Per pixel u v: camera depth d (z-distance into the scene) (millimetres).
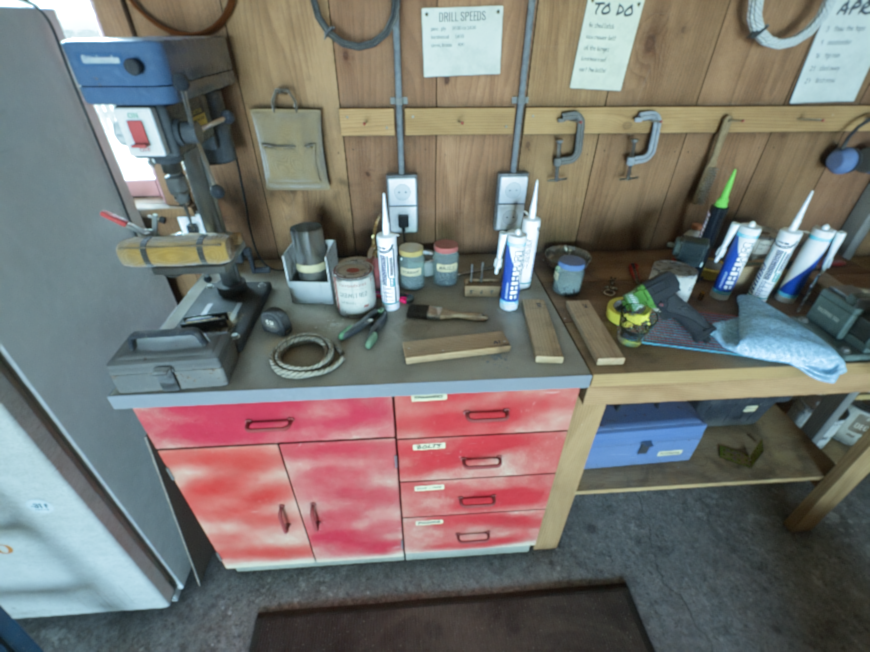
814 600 1437
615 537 1611
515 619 1382
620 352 1014
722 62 1200
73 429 989
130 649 1315
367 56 1133
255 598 1434
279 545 1356
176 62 794
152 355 895
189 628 1362
